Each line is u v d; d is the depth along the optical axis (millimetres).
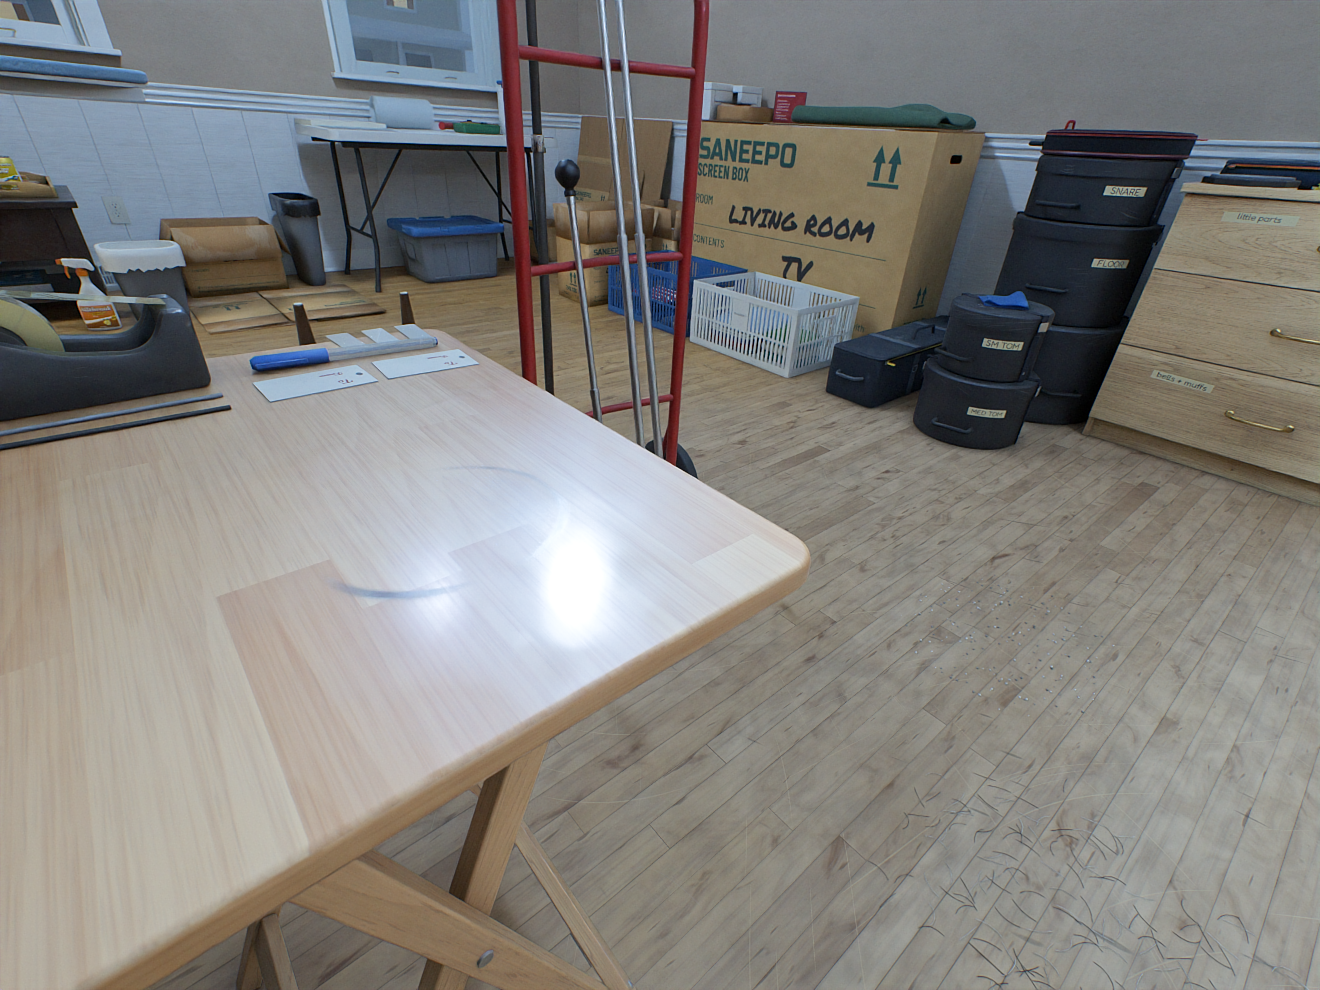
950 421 2008
